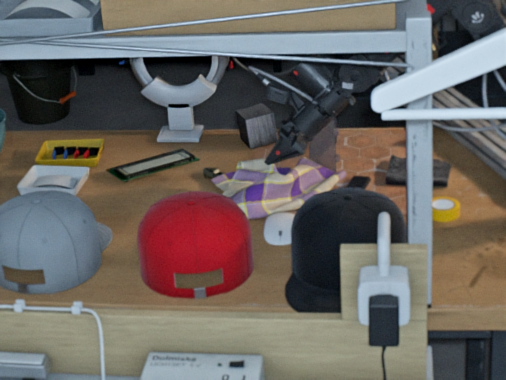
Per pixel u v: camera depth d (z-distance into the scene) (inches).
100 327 64.97
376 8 62.34
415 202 65.11
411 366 63.07
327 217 70.01
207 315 64.68
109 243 78.19
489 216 77.29
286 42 63.48
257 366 63.38
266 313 64.32
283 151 82.77
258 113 91.48
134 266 75.42
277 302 69.62
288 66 204.16
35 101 186.07
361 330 62.87
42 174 90.01
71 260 72.83
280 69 201.38
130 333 65.68
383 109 42.49
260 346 64.38
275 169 83.53
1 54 66.91
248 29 64.08
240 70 204.37
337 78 79.99
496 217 77.04
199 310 70.07
